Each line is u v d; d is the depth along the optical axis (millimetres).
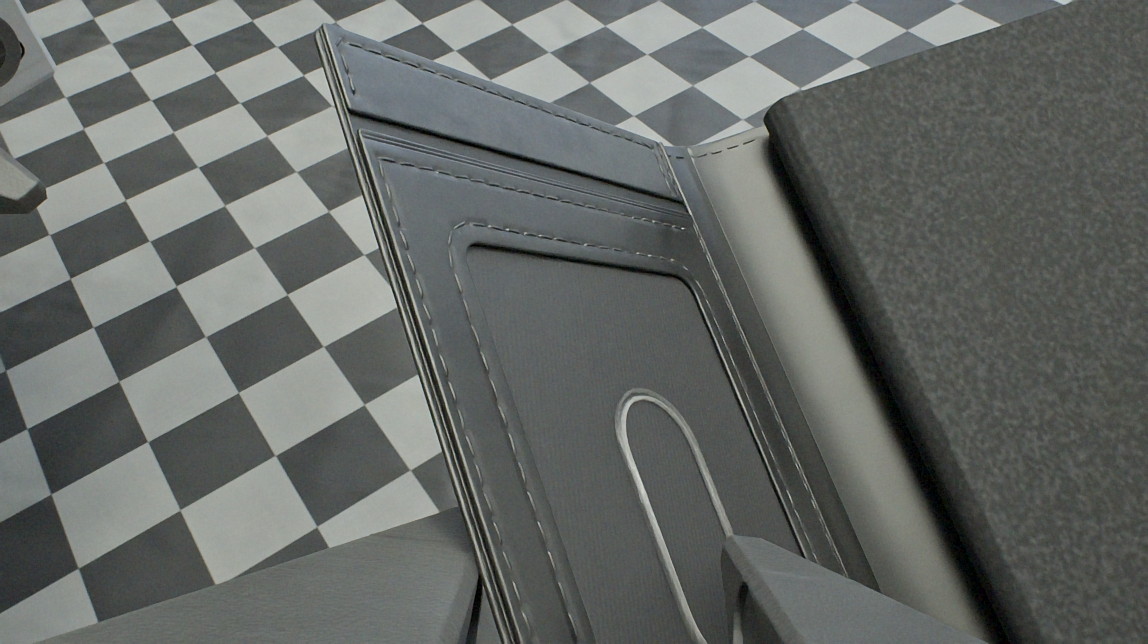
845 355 140
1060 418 126
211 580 276
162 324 347
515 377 93
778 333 140
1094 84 141
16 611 276
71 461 310
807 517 123
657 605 93
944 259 134
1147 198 136
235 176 400
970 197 136
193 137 421
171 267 366
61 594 278
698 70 418
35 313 357
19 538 292
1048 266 133
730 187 148
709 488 110
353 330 336
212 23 484
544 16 459
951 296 132
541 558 82
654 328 118
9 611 276
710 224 144
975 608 128
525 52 440
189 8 497
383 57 100
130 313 352
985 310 131
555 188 114
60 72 467
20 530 294
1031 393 127
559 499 89
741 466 118
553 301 104
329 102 429
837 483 133
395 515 285
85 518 295
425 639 61
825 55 417
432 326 86
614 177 128
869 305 133
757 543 96
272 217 380
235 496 295
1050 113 140
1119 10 145
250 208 385
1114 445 125
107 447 312
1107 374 128
